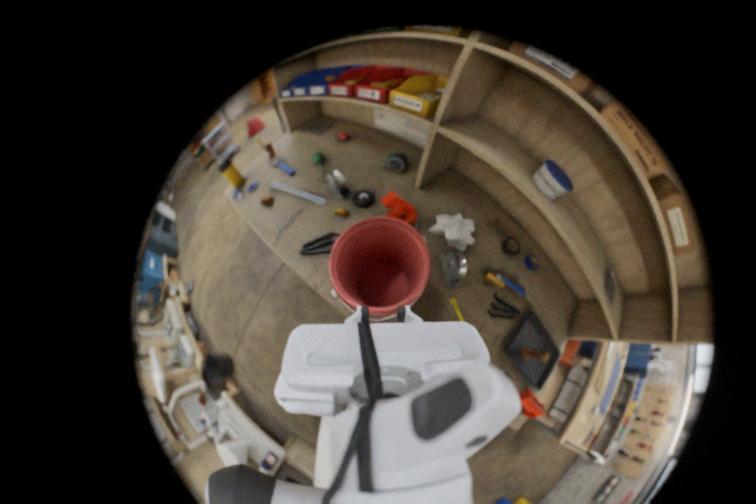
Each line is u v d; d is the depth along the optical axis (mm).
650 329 231
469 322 513
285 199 397
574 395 1329
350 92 170
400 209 427
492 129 278
